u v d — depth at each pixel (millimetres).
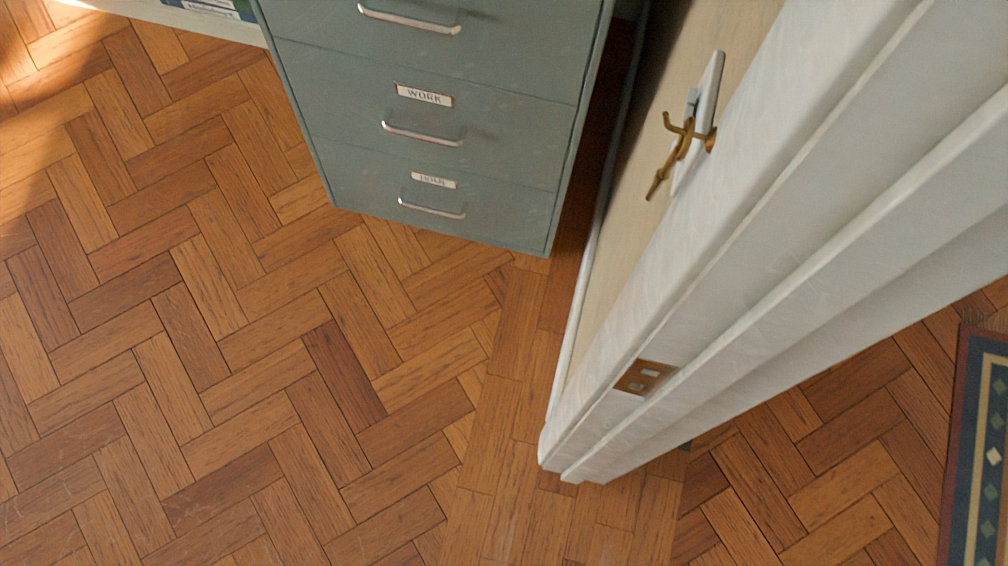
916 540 1700
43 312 1806
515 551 1683
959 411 1770
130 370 1773
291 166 1910
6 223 1863
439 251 1858
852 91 318
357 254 1853
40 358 1777
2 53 1981
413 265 1848
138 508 1695
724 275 512
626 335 739
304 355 1788
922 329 1825
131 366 1776
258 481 1714
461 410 1761
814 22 330
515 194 1573
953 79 291
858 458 1745
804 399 1778
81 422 1741
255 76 1973
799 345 599
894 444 1754
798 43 347
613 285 1138
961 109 306
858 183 373
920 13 268
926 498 1724
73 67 1973
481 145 1419
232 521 1691
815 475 1736
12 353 1779
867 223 382
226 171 1904
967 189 331
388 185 1686
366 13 1066
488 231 1786
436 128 1401
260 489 1709
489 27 1096
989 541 1696
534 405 1766
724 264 496
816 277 449
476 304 1826
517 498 1712
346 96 1374
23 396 1754
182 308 1813
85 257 1842
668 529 1700
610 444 1139
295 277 1836
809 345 594
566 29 1059
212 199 1884
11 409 1746
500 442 1743
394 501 1707
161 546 1675
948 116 311
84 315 1805
